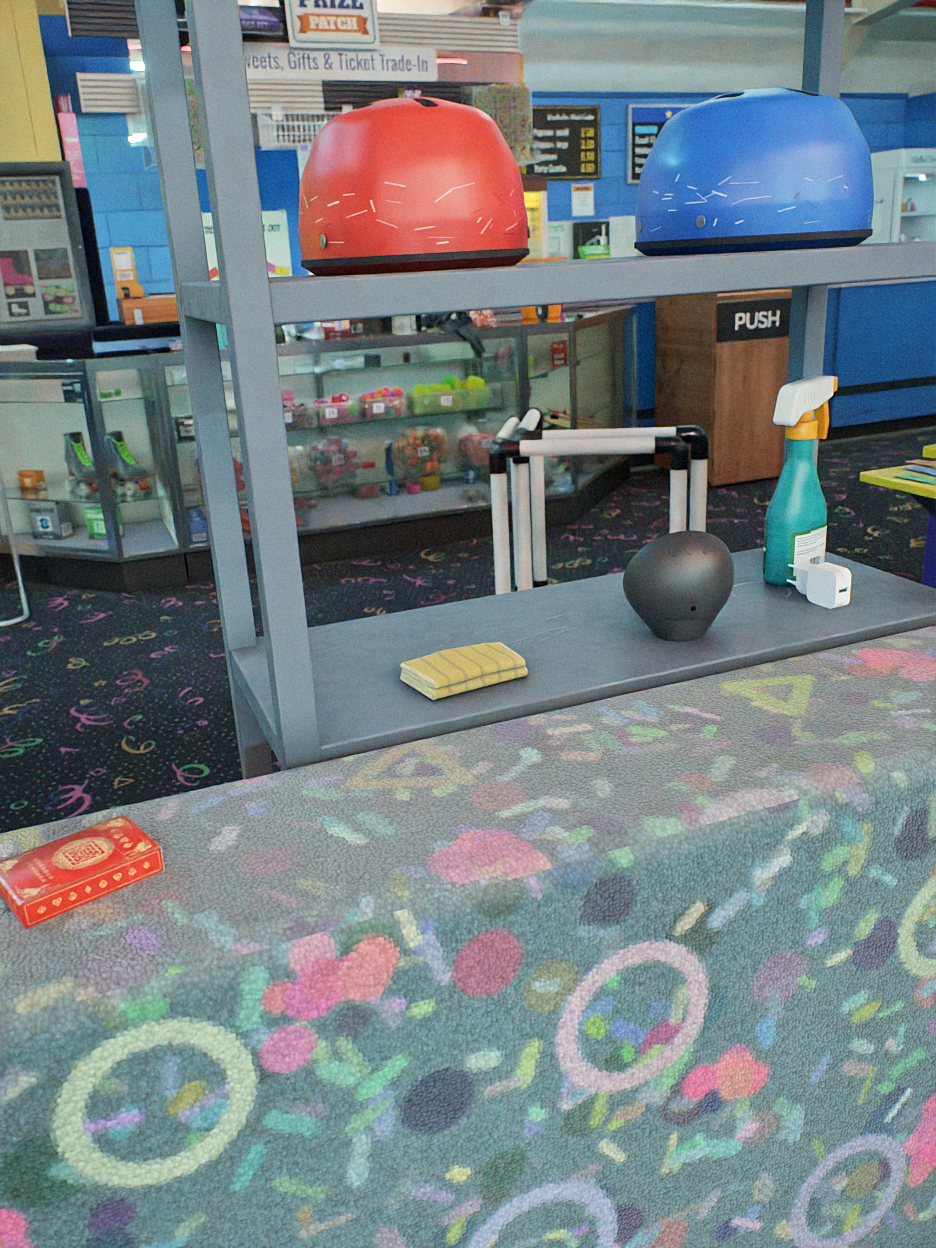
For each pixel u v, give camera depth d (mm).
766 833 725
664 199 965
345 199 800
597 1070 729
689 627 1007
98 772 2798
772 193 898
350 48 5000
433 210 783
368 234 796
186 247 935
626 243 8894
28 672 3537
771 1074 802
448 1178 705
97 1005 573
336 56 4981
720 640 1015
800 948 772
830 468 5982
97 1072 579
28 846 713
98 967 586
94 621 4023
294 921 620
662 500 5446
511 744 823
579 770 776
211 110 672
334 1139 657
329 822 723
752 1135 815
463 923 647
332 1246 683
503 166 814
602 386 6118
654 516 5132
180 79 894
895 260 912
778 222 904
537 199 5718
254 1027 610
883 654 960
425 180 779
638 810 717
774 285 873
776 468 5735
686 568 977
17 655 3703
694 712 862
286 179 6397
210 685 3342
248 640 1065
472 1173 712
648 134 8643
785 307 5456
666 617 1002
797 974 779
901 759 775
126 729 3053
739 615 1080
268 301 720
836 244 927
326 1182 665
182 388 4765
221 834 715
